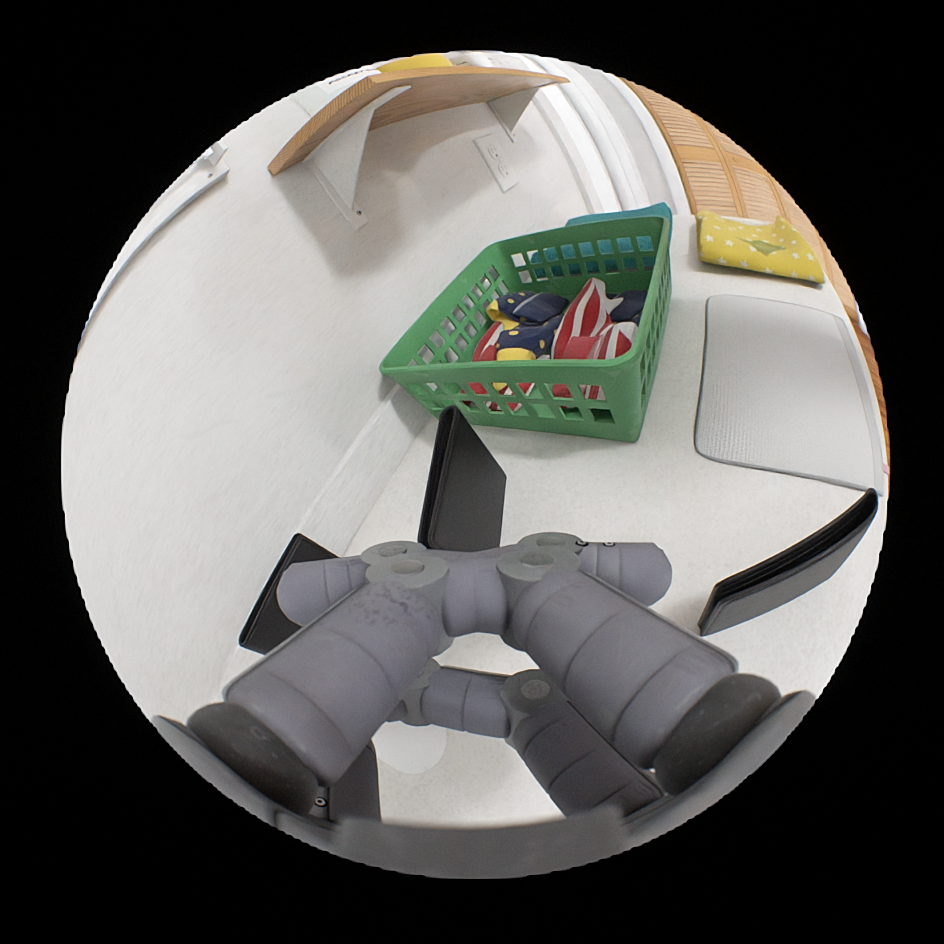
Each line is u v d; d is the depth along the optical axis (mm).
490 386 289
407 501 362
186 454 233
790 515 178
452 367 279
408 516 349
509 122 440
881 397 652
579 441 305
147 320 180
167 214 142
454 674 103
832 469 166
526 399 284
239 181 199
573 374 228
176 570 229
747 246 298
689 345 306
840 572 131
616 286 402
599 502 263
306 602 83
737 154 708
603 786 53
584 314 343
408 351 372
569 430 301
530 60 633
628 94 740
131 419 187
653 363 278
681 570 203
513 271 466
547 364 227
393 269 365
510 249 439
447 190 397
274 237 252
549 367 227
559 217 605
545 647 63
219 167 161
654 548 90
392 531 347
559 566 82
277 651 50
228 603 271
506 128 451
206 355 233
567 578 74
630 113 883
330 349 328
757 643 148
